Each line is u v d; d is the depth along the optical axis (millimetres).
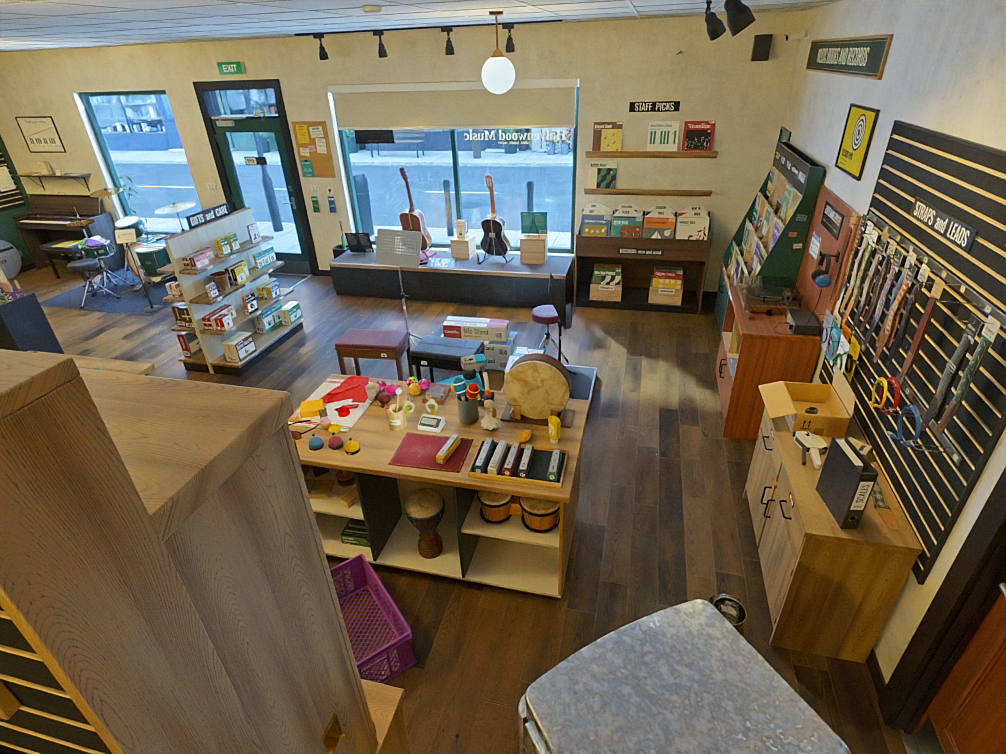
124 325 6521
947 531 2118
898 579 2374
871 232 3077
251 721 1016
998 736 1884
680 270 6295
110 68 7044
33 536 581
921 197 2553
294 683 1147
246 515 949
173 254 4814
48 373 581
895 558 2324
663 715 1563
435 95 6288
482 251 7080
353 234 6966
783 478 2799
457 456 2817
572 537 3424
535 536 2823
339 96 6558
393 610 2769
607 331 5944
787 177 4652
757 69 5406
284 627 1092
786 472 2707
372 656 2534
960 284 2168
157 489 791
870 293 3047
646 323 6086
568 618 2933
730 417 4163
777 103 5505
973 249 2113
